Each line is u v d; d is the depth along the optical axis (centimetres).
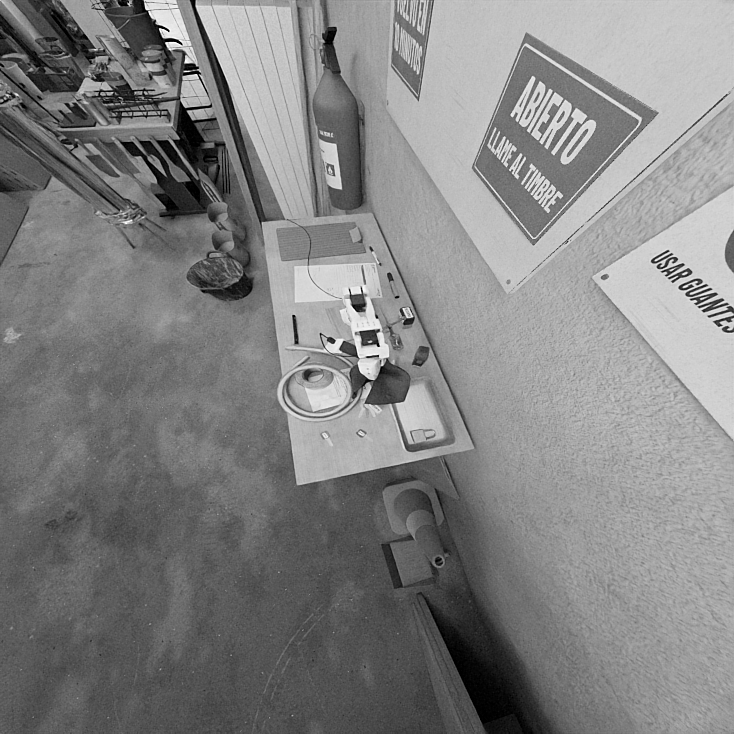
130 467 127.4
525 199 25.4
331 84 65.7
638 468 22.7
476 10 25.1
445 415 56.7
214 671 97.2
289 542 116.2
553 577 41.7
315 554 114.6
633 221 18.1
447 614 107.2
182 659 98.3
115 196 156.2
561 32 18.5
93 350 155.2
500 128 26.1
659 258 17.1
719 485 17.4
